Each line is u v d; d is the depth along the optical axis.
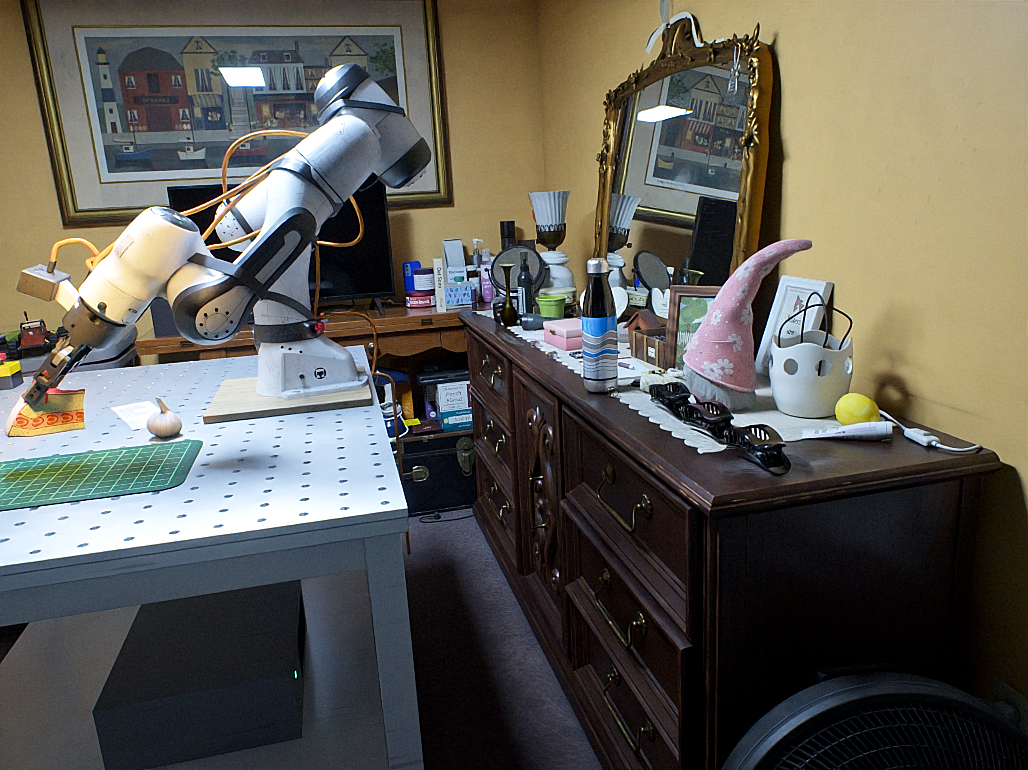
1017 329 1.087
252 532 0.938
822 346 1.376
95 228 2.835
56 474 1.171
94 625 1.833
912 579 1.153
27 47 2.658
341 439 1.286
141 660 1.441
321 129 1.192
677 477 1.100
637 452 1.228
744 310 1.327
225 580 0.955
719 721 1.116
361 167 1.203
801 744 0.965
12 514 1.028
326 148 1.174
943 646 1.200
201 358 2.604
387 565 1.002
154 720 1.331
